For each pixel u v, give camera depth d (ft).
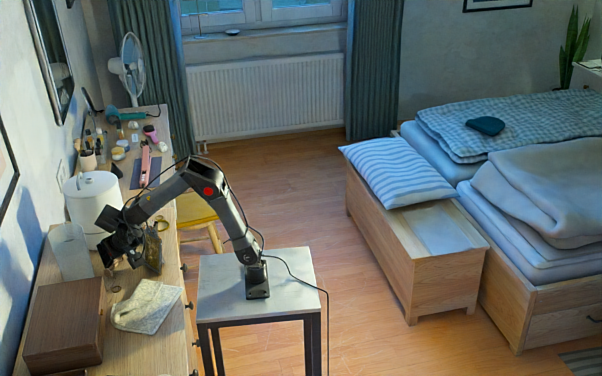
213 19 13.686
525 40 15.624
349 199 11.772
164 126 10.197
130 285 5.895
